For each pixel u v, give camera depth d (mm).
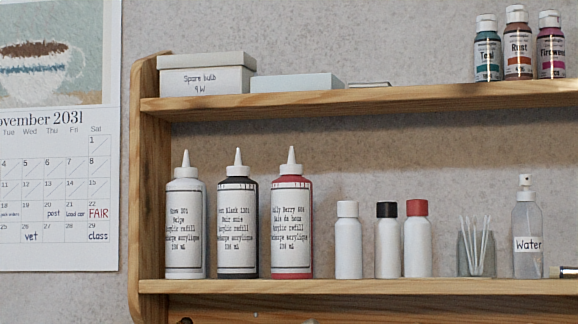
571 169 1306
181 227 1339
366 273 1362
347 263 1271
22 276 1490
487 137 1337
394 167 1365
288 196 1306
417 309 1327
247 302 1386
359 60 1391
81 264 1461
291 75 1304
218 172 1428
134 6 1484
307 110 1334
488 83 1224
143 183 1345
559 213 1305
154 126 1388
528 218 1242
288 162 1334
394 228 1299
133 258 1323
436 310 1321
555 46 1270
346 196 1378
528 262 1218
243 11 1440
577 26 1321
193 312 1405
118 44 1479
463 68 1354
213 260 1418
